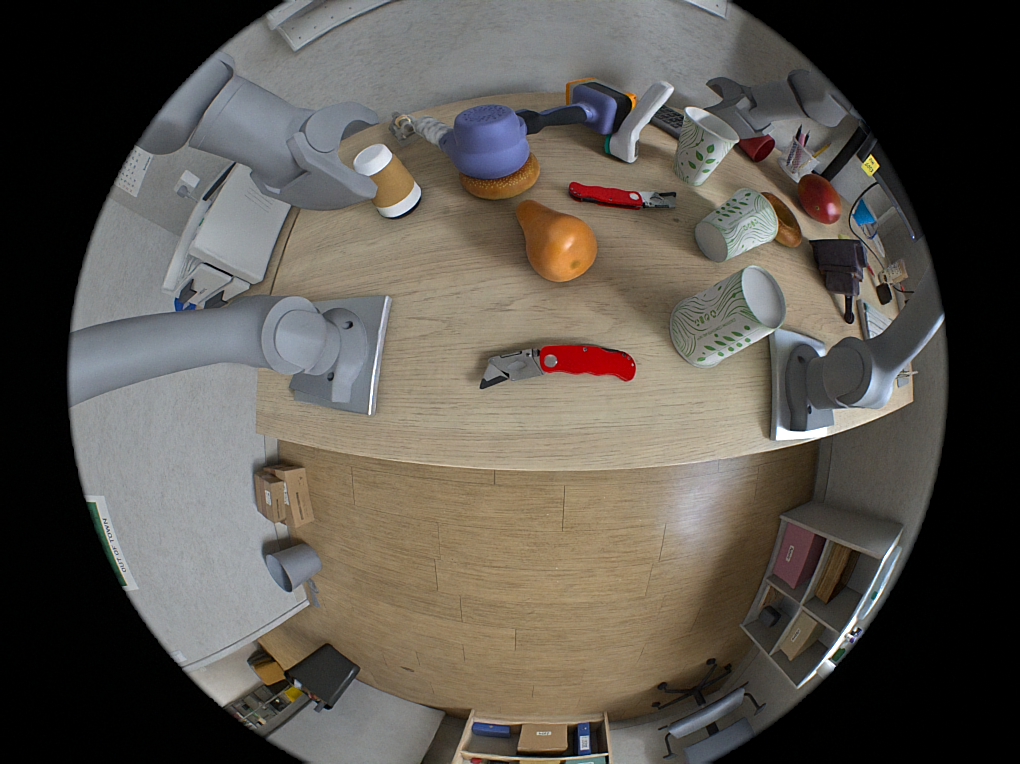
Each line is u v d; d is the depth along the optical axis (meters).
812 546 0.466
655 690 0.642
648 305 0.253
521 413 0.257
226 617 0.367
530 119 0.212
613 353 0.241
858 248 0.106
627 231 0.266
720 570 0.764
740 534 0.777
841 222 0.200
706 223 0.216
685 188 0.263
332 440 0.282
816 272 0.217
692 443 0.230
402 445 0.269
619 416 0.245
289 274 0.332
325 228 0.332
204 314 0.106
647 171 0.273
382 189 0.245
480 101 0.336
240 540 0.715
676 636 0.730
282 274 0.336
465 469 0.983
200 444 0.627
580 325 0.260
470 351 0.271
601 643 0.792
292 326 0.162
